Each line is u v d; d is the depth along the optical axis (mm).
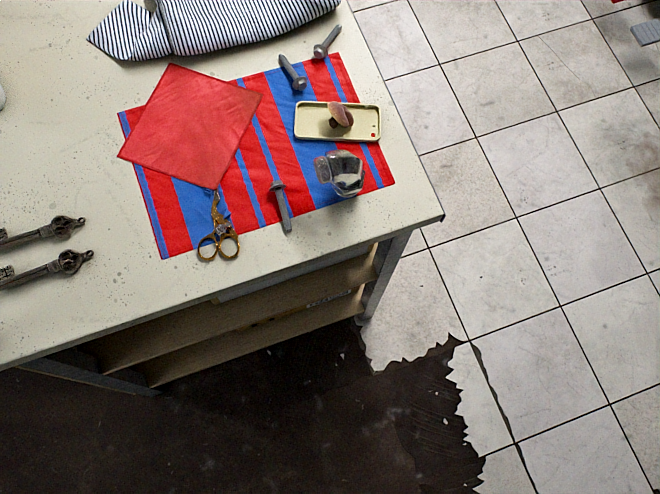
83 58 1004
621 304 1830
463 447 1677
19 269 876
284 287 1275
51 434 1642
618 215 1932
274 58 1018
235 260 894
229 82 996
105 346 1219
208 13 1006
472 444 1675
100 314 858
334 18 1051
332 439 1666
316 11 1007
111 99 979
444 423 1697
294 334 1600
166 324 1239
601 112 2062
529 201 1936
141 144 951
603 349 1781
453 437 1684
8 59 997
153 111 972
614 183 1972
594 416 1713
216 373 1715
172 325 1239
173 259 890
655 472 1668
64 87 983
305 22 1020
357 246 925
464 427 1695
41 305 860
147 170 937
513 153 1994
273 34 1008
